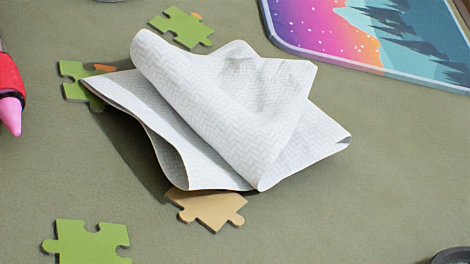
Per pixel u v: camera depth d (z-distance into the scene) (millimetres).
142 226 386
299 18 574
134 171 411
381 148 502
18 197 372
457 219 477
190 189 395
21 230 359
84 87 441
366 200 460
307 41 555
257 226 413
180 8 536
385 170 487
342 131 456
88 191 390
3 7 470
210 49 514
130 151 420
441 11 664
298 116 439
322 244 421
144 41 437
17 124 386
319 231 427
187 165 397
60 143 407
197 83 430
